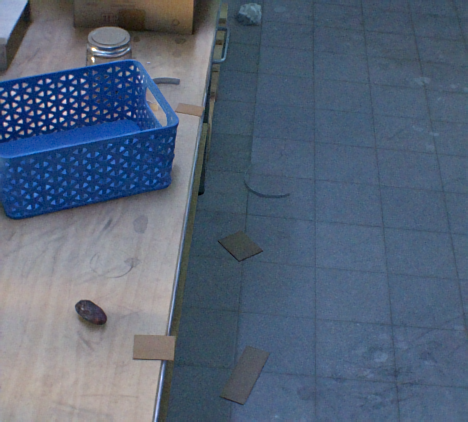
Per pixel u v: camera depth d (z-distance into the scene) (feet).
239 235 9.055
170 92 5.527
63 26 6.047
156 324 4.117
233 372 7.749
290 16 12.522
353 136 10.479
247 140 10.274
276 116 10.669
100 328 4.073
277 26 12.282
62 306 4.155
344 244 9.084
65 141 5.053
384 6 12.967
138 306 4.191
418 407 7.607
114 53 5.122
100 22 6.027
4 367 3.861
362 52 11.927
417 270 8.874
